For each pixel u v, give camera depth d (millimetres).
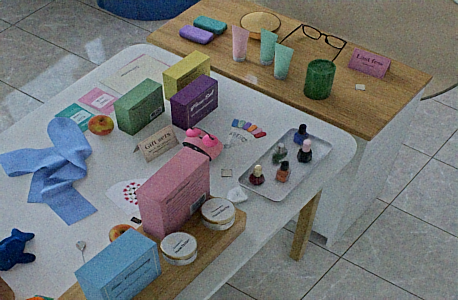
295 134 1720
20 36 3056
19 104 2794
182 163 1362
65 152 1705
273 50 1881
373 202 2508
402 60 2974
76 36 3056
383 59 1871
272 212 1614
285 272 2325
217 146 1654
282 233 2422
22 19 3130
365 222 2453
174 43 1989
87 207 1614
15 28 3090
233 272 1524
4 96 2822
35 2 3208
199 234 1473
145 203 1342
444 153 2656
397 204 2503
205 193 1482
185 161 1366
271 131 1770
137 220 1593
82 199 1629
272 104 1829
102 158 1709
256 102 1833
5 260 1469
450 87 2875
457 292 2279
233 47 1906
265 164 1699
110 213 1607
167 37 2005
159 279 1405
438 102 2826
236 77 1908
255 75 1910
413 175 2587
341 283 2300
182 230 1479
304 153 1670
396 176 2584
